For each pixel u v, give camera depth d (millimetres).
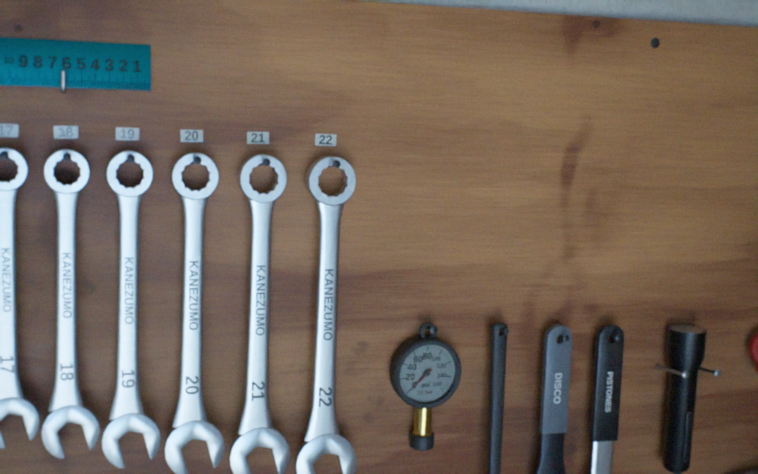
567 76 915
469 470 956
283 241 866
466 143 898
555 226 938
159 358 853
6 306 784
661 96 946
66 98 796
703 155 970
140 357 848
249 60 832
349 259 886
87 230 818
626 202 955
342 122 863
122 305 809
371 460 925
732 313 1011
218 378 871
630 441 1002
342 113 862
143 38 805
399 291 905
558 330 932
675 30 938
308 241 873
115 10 795
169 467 872
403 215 893
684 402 974
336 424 873
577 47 913
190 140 829
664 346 994
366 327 902
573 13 926
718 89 962
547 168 925
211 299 857
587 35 914
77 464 849
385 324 906
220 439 845
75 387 807
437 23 872
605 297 966
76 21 788
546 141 920
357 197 878
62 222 787
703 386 1016
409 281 906
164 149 824
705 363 1012
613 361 953
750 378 1031
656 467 1017
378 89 867
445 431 942
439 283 914
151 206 829
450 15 874
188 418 835
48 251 812
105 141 810
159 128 820
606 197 948
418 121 882
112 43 796
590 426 962
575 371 971
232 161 842
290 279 874
